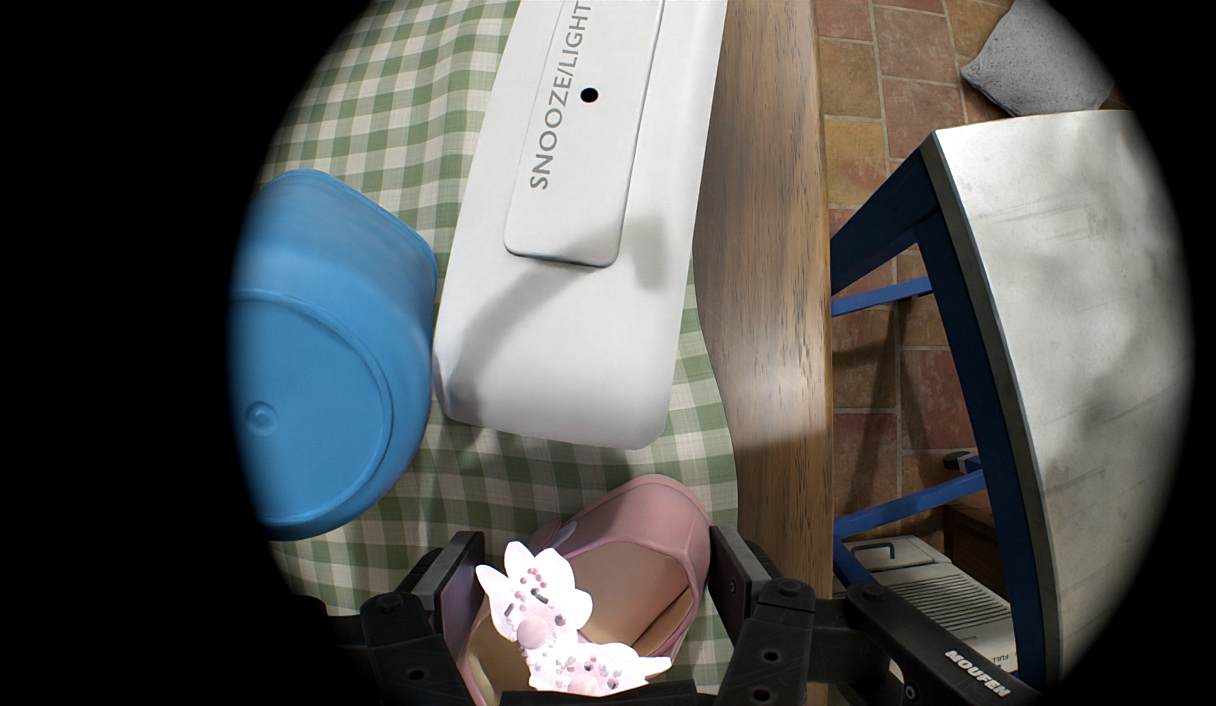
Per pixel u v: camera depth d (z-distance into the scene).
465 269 0.075
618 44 0.080
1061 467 0.181
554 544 0.123
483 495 0.149
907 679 0.070
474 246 0.076
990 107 1.129
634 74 0.080
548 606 0.098
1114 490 0.181
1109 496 0.181
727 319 0.159
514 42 0.080
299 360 0.052
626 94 0.079
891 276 1.073
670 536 0.111
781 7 0.171
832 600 0.097
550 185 0.076
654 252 0.079
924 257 0.233
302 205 0.070
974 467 0.912
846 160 1.096
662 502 0.124
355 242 0.070
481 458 0.151
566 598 0.098
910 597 0.700
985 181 0.191
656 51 0.082
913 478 1.033
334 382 0.055
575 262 0.077
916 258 1.079
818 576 0.152
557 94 0.078
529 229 0.075
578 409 0.078
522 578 0.099
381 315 0.058
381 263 0.072
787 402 0.157
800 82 0.168
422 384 0.065
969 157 0.192
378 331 0.058
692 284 0.158
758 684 0.057
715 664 0.146
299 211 0.065
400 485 0.148
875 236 0.279
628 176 0.078
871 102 1.113
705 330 0.158
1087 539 0.179
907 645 0.072
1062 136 0.196
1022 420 0.184
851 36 1.130
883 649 0.077
